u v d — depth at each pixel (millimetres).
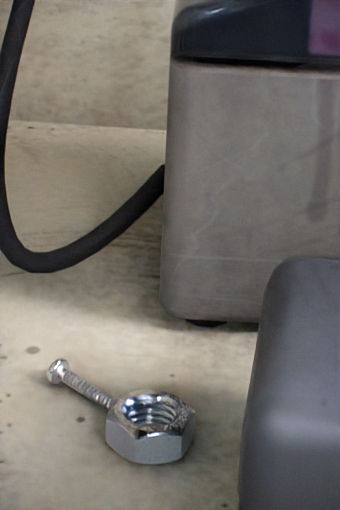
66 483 321
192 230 372
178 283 380
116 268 425
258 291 380
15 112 567
